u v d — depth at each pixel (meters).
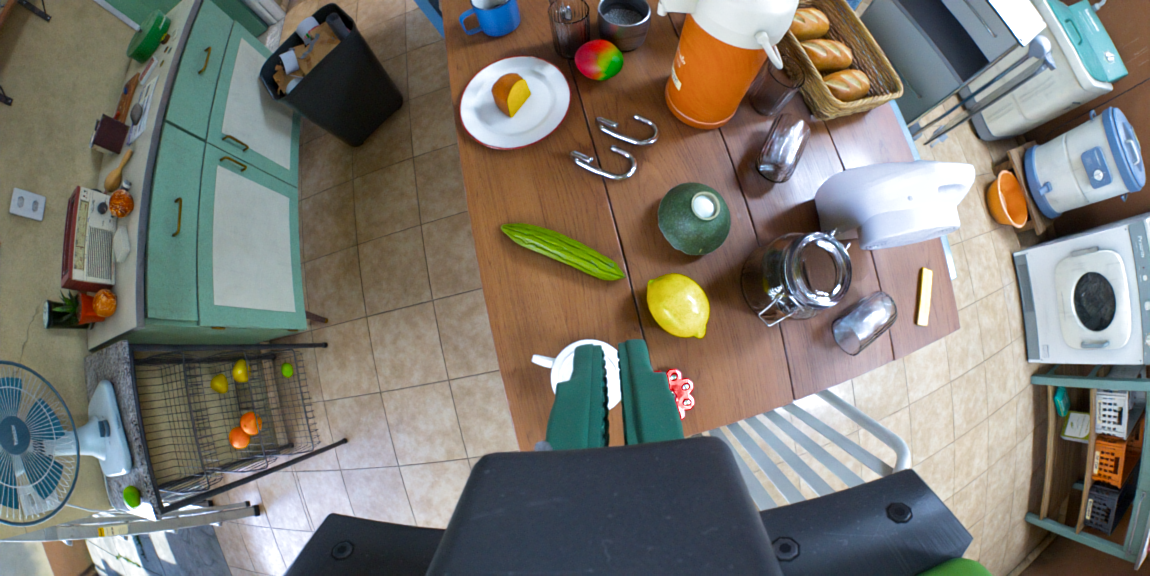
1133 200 0.523
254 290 0.976
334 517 0.057
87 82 0.516
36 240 0.395
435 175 1.425
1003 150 1.253
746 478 0.611
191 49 0.705
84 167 0.559
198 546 1.305
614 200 0.571
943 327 0.503
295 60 0.989
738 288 0.542
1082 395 0.906
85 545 1.343
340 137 1.347
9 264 0.303
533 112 0.594
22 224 0.345
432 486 1.282
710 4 0.333
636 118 0.577
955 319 0.501
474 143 0.599
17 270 0.329
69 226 0.435
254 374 1.262
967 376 1.157
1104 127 0.515
